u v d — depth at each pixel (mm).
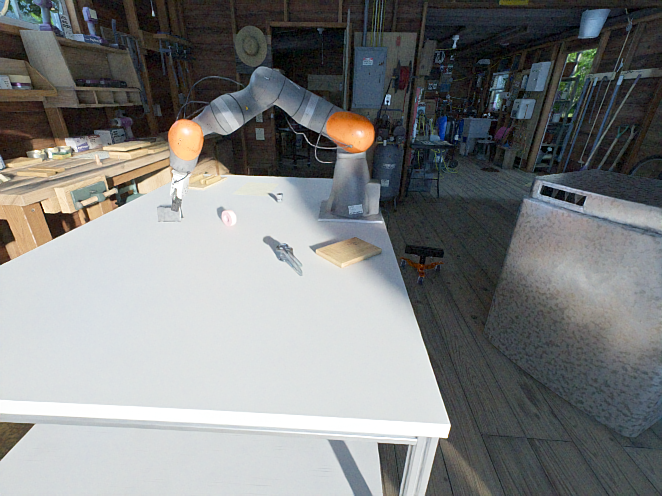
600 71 4958
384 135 3784
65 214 2490
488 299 2389
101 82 2435
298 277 1052
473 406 1559
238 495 982
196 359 720
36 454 1084
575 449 1384
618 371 1358
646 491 1247
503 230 3652
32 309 872
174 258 1153
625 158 4427
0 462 1061
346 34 3052
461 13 4399
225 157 4045
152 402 620
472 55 8719
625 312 1294
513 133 6966
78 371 684
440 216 4036
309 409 612
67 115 2472
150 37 3239
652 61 4126
